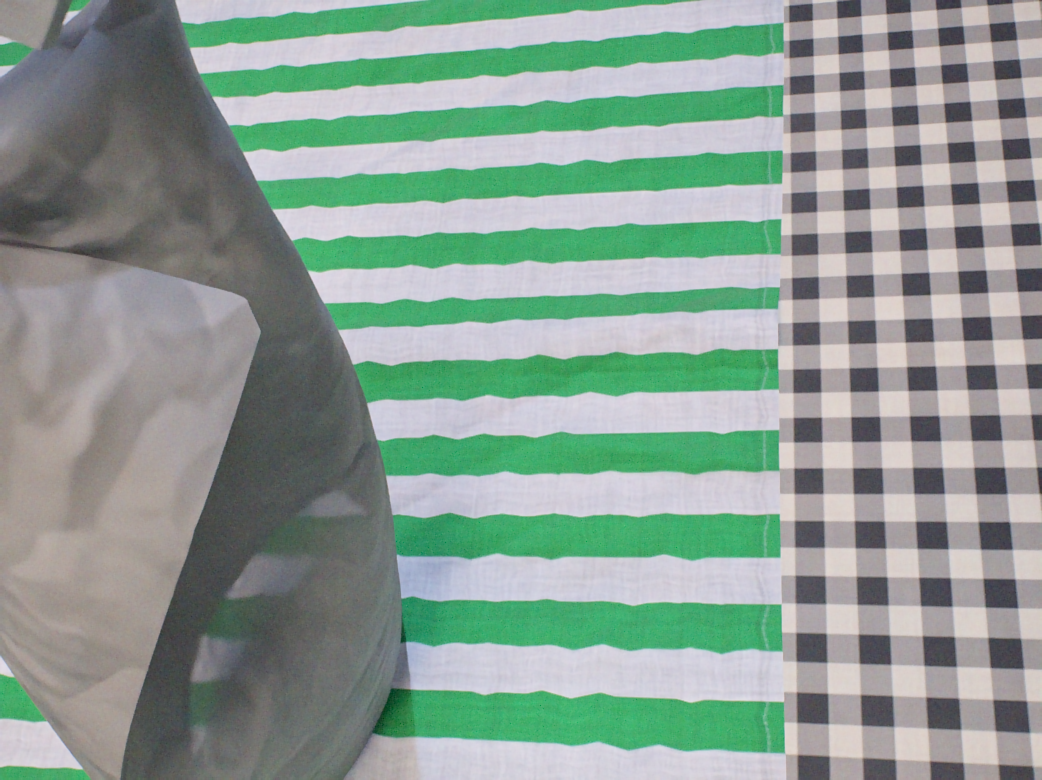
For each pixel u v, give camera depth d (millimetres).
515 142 712
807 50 698
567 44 738
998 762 507
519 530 600
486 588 590
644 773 535
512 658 571
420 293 677
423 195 709
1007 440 569
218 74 791
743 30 713
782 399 602
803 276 631
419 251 691
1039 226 615
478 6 768
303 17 798
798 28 706
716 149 679
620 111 706
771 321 607
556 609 577
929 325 604
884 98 671
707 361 616
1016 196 626
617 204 676
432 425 638
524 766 547
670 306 628
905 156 651
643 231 664
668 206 668
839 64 688
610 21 739
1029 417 571
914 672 530
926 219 631
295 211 724
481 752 554
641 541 584
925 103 664
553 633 572
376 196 716
